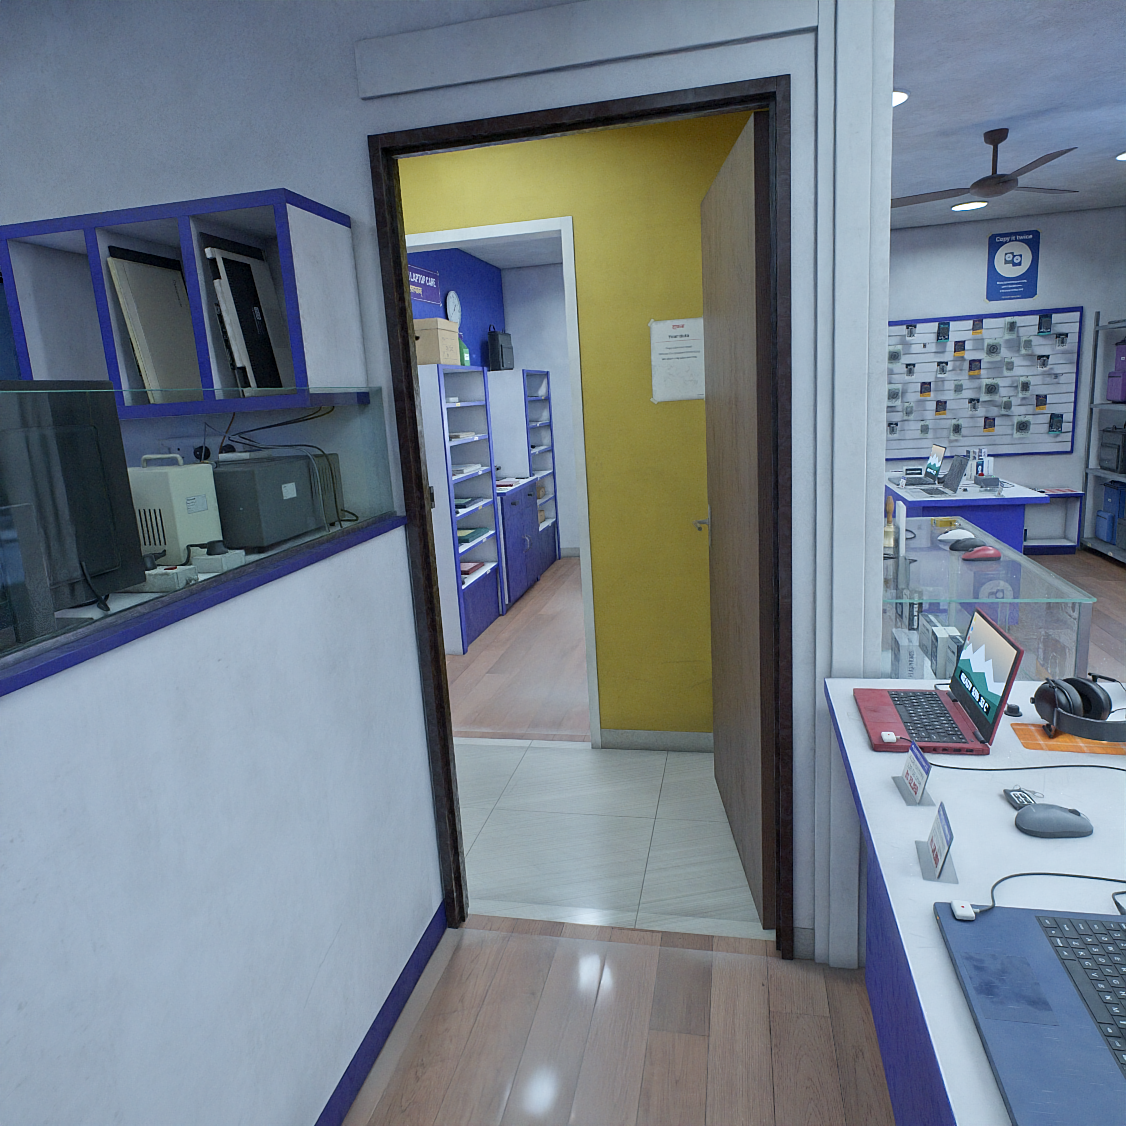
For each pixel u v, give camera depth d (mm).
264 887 1450
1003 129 3806
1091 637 4393
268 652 1474
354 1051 1771
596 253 2988
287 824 1526
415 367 2038
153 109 1996
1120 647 4213
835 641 1882
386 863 1944
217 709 1328
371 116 1884
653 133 2859
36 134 2079
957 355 6284
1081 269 6077
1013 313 6217
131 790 1139
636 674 3308
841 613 1866
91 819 1068
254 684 1430
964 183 4893
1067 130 3910
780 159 1705
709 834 2709
